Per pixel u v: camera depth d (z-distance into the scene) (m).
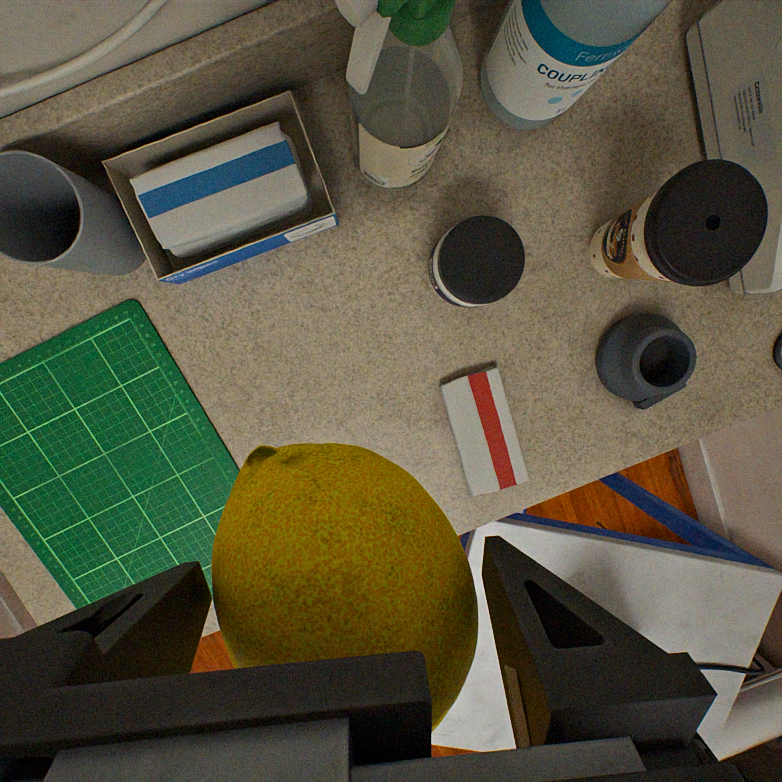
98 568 0.427
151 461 0.410
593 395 0.423
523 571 0.108
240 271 0.385
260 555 0.104
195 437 0.407
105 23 0.256
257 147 0.323
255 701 0.060
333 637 0.097
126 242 0.339
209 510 0.421
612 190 0.388
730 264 0.294
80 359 0.389
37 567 0.426
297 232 0.356
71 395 0.395
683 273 0.294
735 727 0.910
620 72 0.371
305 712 0.059
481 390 0.406
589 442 0.432
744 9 0.309
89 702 0.061
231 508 0.116
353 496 0.111
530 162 0.381
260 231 0.372
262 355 0.400
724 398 0.430
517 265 0.339
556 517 1.396
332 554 0.101
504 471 0.423
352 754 0.062
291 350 0.400
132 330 0.387
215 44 0.287
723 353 0.422
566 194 0.387
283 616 0.098
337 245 0.385
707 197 0.285
